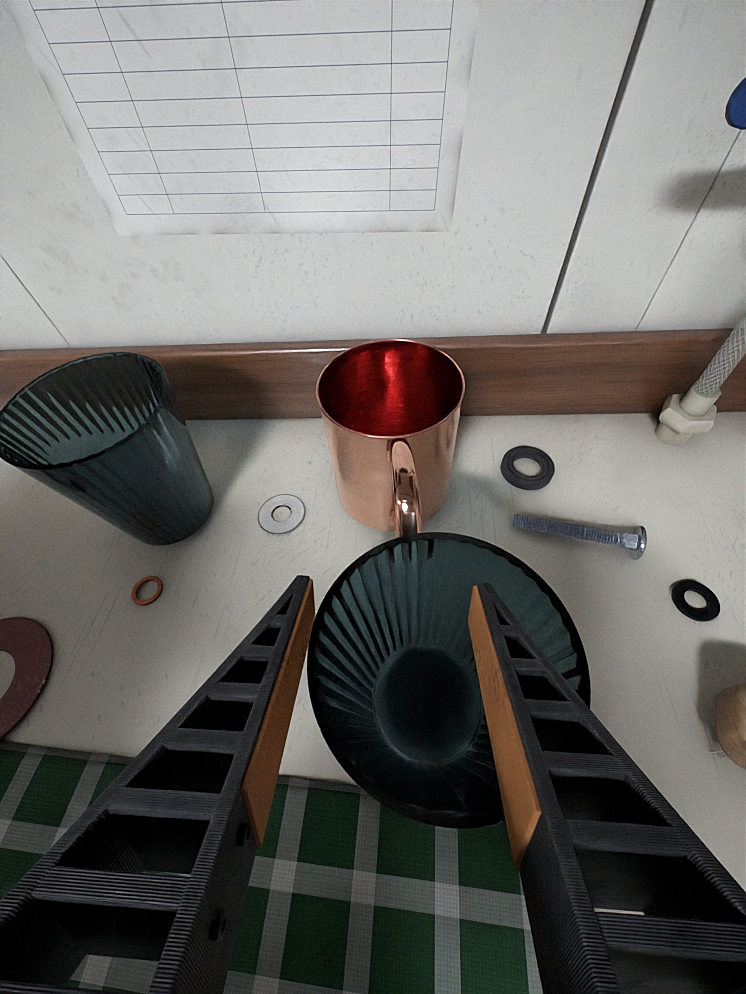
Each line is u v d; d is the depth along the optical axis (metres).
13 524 0.305
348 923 0.170
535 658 0.098
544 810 0.068
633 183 0.214
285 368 0.305
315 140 0.204
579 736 0.085
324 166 0.213
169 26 0.175
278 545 0.280
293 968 0.164
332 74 0.184
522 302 0.269
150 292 0.275
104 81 0.190
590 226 0.231
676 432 0.293
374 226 0.235
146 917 0.060
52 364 0.311
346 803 0.194
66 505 0.312
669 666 0.221
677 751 0.199
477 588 0.124
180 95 0.193
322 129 0.200
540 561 0.261
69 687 0.235
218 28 0.175
